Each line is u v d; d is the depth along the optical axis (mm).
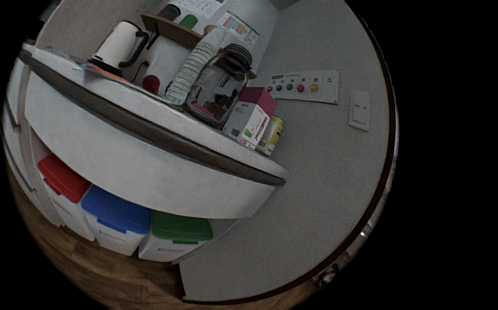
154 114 124
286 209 196
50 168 119
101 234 193
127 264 231
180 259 355
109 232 194
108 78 93
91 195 198
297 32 311
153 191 161
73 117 98
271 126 271
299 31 296
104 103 97
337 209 70
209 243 309
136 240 225
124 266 206
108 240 210
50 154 150
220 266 213
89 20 110
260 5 459
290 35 368
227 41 529
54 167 137
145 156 144
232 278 142
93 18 118
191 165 164
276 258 116
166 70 510
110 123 124
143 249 274
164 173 157
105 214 188
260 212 260
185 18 356
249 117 217
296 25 313
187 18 357
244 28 517
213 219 378
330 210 86
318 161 175
